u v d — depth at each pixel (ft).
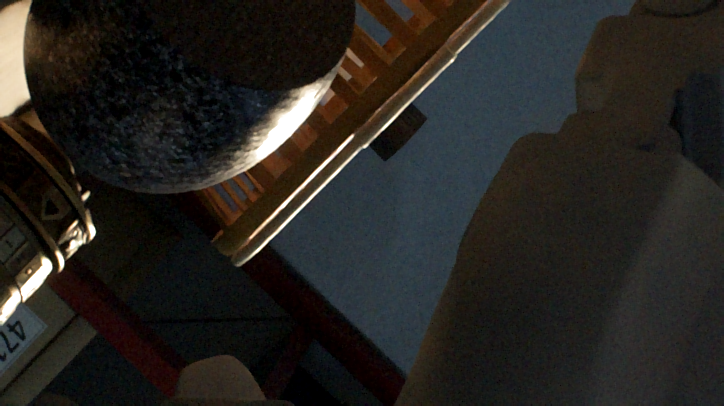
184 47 1.114
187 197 7.743
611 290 0.811
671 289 0.834
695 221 0.864
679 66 0.958
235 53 1.135
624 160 0.876
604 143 0.891
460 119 7.531
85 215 1.457
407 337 7.929
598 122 0.922
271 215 1.453
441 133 7.570
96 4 1.129
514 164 0.894
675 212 0.851
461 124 7.537
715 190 0.899
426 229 7.734
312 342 8.041
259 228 1.460
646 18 1.007
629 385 0.797
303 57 1.165
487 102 7.479
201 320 8.049
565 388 0.788
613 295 0.809
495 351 0.808
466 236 0.885
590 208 0.852
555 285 0.819
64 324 6.819
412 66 1.397
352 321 7.961
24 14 1.338
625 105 0.932
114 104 1.150
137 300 8.164
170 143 1.165
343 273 7.891
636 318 0.808
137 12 1.110
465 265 0.850
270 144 1.205
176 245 8.024
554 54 7.345
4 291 1.425
